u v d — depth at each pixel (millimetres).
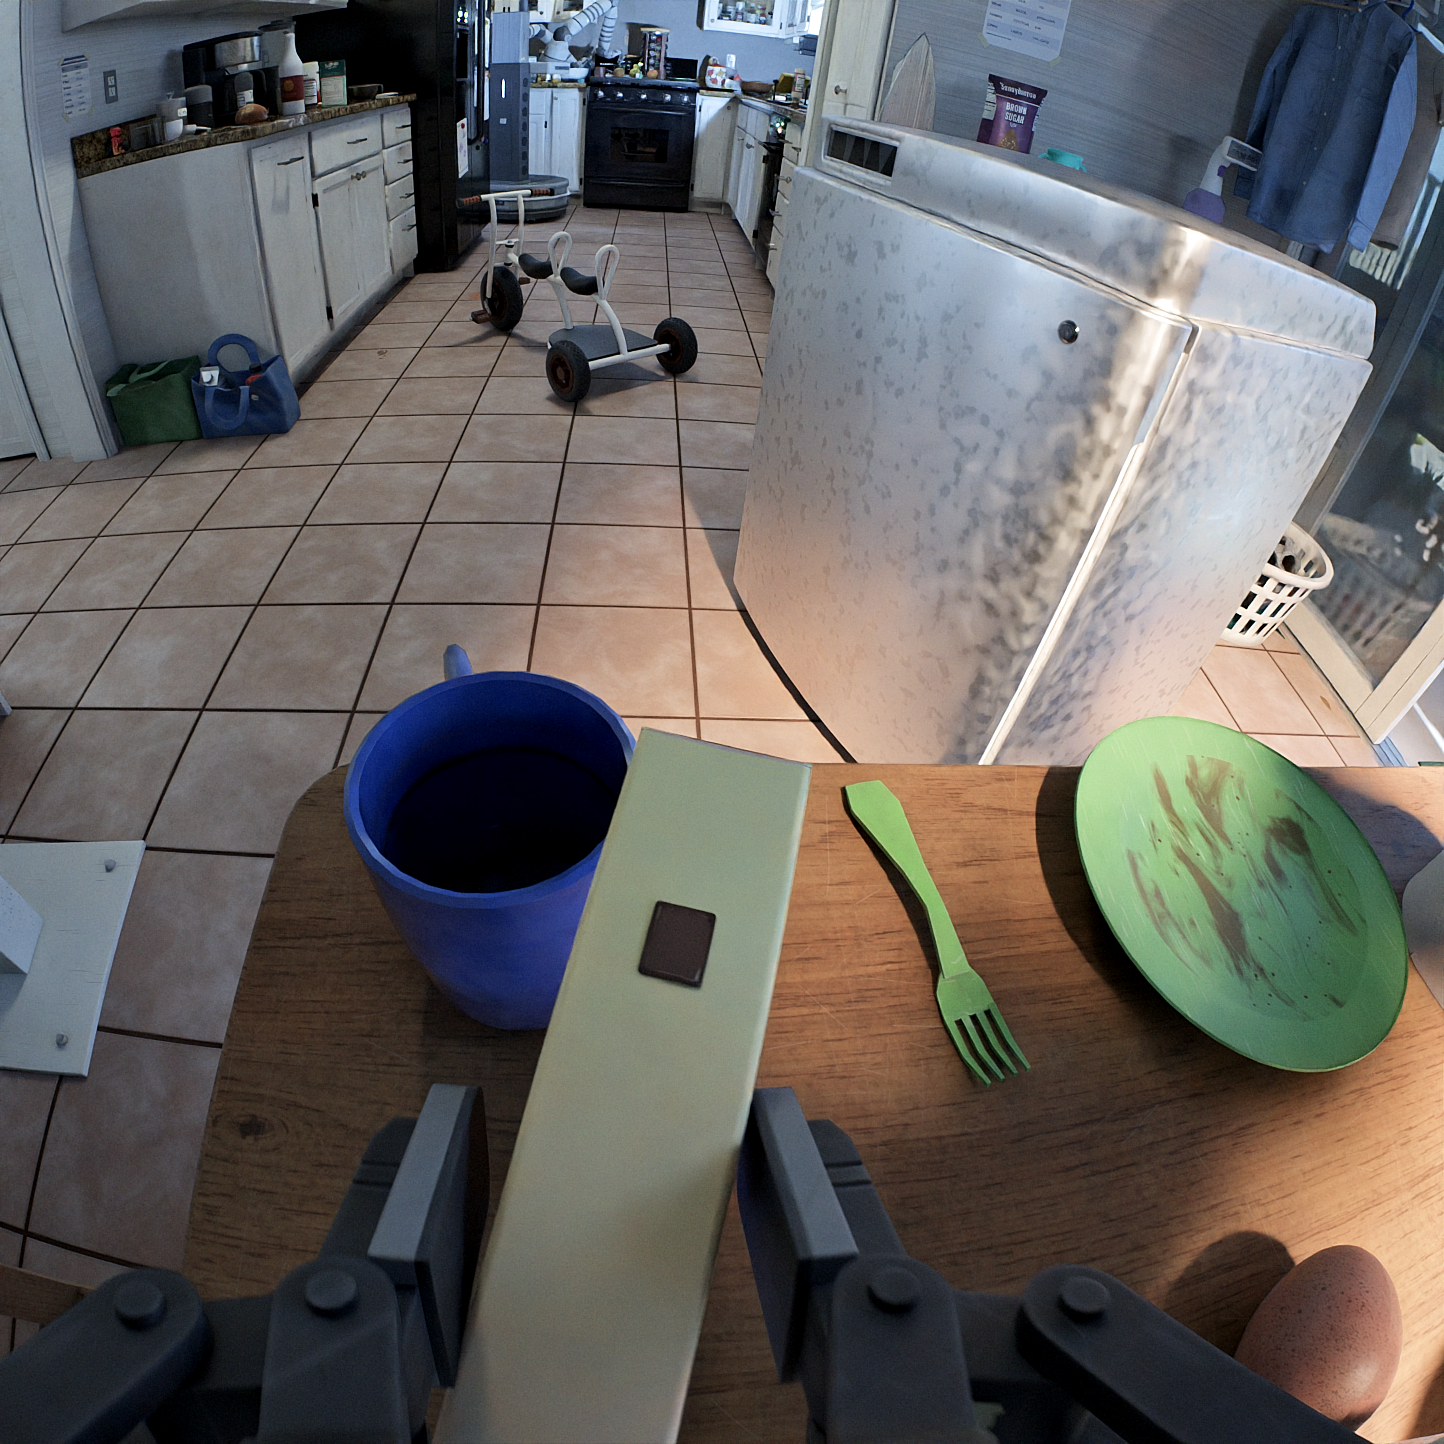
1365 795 371
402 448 1994
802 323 1090
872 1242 75
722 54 4361
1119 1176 225
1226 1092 247
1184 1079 251
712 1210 85
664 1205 85
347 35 2345
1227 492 878
